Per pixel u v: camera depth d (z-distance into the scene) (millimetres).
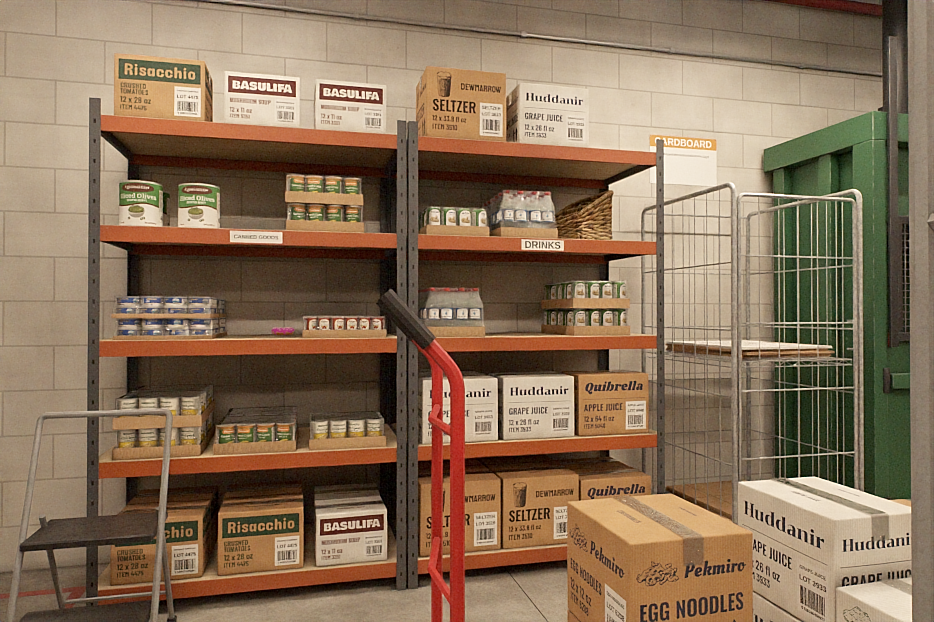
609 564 1410
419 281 3368
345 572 2655
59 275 2959
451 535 1074
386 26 3339
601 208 3093
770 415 3883
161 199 2579
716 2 3820
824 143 3391
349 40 3292
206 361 3110
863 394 3152
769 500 1655
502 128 2862
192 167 3074
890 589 1412
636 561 1331
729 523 1457
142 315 2498
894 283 3102
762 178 3885
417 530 2727
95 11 3007
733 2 3848
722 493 3356
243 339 2570
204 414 2639
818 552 1497
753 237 3866
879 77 4106
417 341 1065
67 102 2975
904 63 3558
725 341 3512
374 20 3324
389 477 3320
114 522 2169
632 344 2983
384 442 2720
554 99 2923
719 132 3816
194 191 2547
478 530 2819
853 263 2998
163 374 3063
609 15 3649
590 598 1499
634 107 3682
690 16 3776
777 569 1625
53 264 2954
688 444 3745
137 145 2847
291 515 2628
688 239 3758
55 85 2963
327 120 2676
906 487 3175
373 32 3322
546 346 2880
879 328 3102
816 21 3992
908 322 4018
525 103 2891
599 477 2989
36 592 2686
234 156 3048
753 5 3882
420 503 2760
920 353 598
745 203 3855
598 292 2983
